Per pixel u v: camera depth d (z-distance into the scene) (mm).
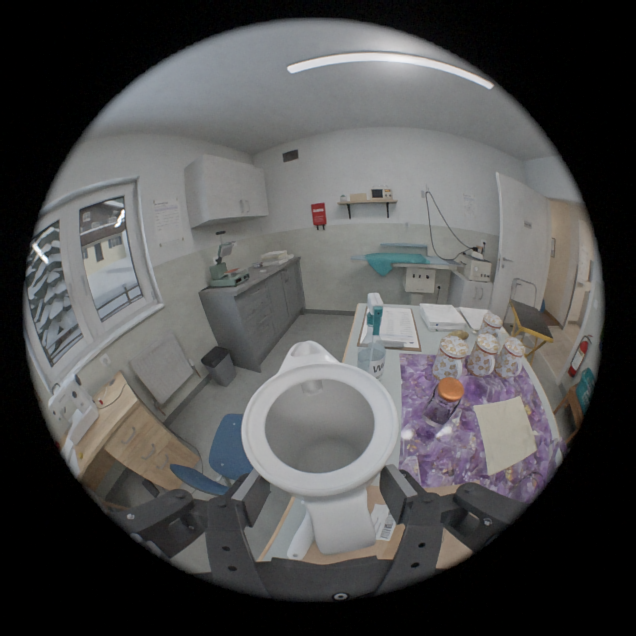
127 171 522
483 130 538
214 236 1648
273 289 1957
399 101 703
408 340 572
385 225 1914
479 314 590
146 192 788
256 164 1971
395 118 1032
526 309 917
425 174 1428
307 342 175
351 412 168
